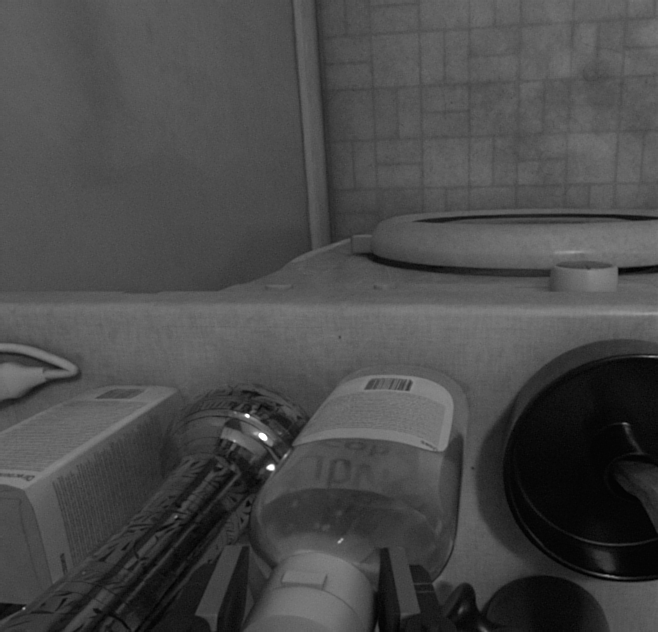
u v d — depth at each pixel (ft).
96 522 0.811
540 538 0.926
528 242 1.717
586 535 0.989
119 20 1.760
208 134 2.322
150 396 0.989
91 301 1.048
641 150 3.580
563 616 0.933
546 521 0.988
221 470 0.782
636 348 0.844
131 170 1.827
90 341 1.040
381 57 3.626
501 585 1.072
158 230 1.979
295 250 3.375
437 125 3.696
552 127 3.610
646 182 3.628
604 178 3.654
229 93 2.504
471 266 1.788
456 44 3.548
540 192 3.729
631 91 3.494
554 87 3.544
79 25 1.590
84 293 1.136
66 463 0.757
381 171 3.824
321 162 3.729
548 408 0.933
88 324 1.031
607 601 1.051
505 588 1.050
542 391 0.846
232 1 2.523
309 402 1.017
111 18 1.723
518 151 3.676
